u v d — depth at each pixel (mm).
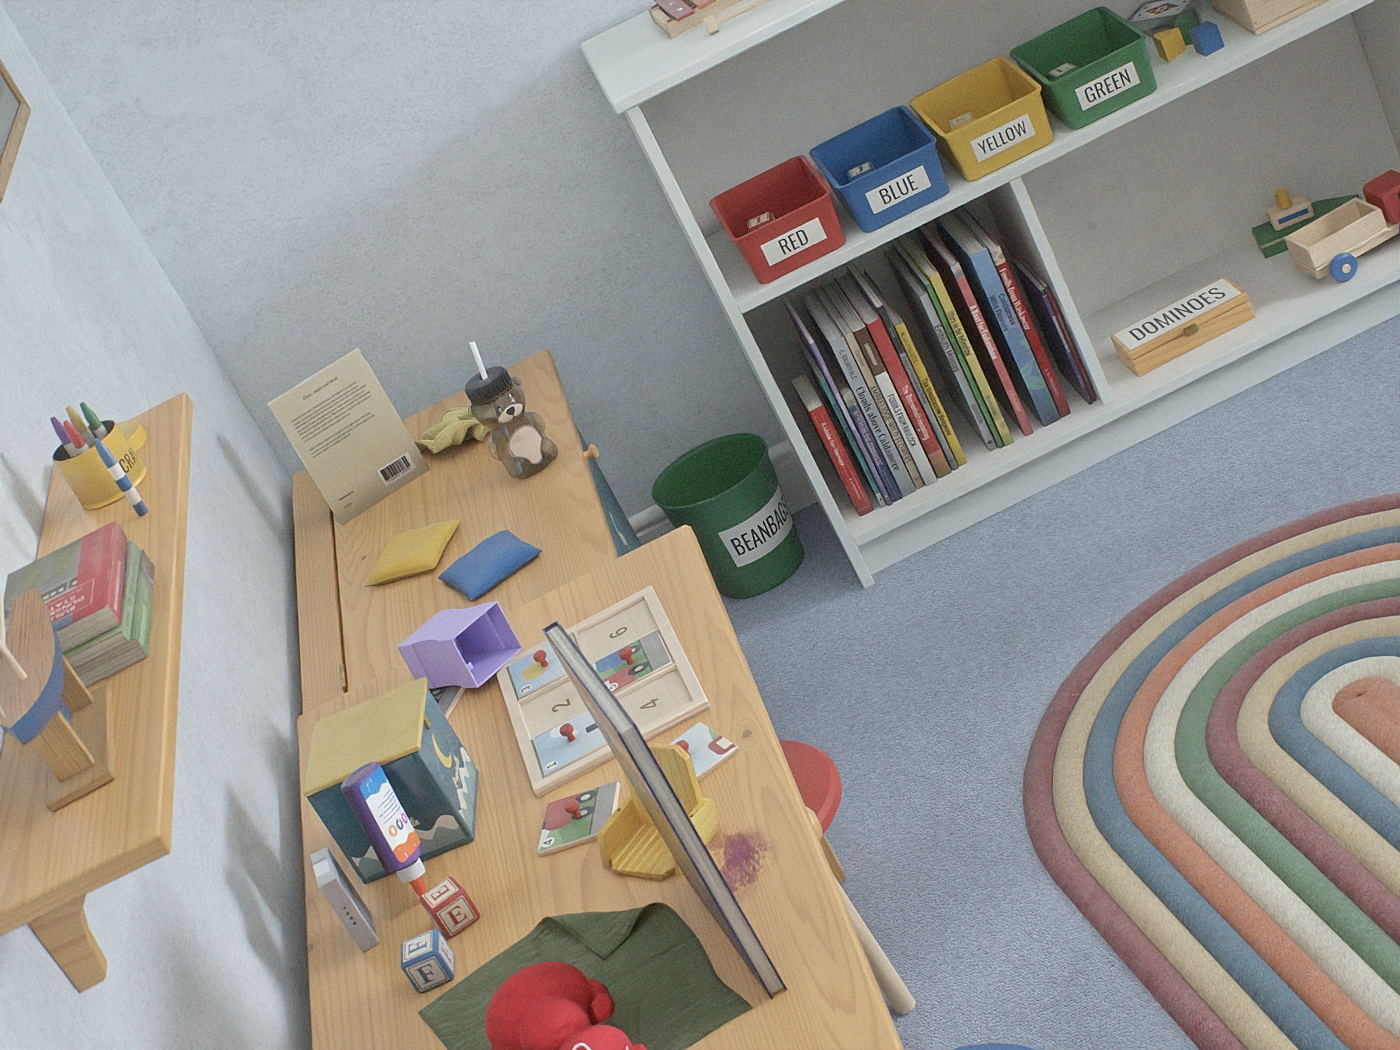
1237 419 3583
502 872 2427
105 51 3445
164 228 3568
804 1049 2005
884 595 3598
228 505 3259
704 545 3714
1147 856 2836
